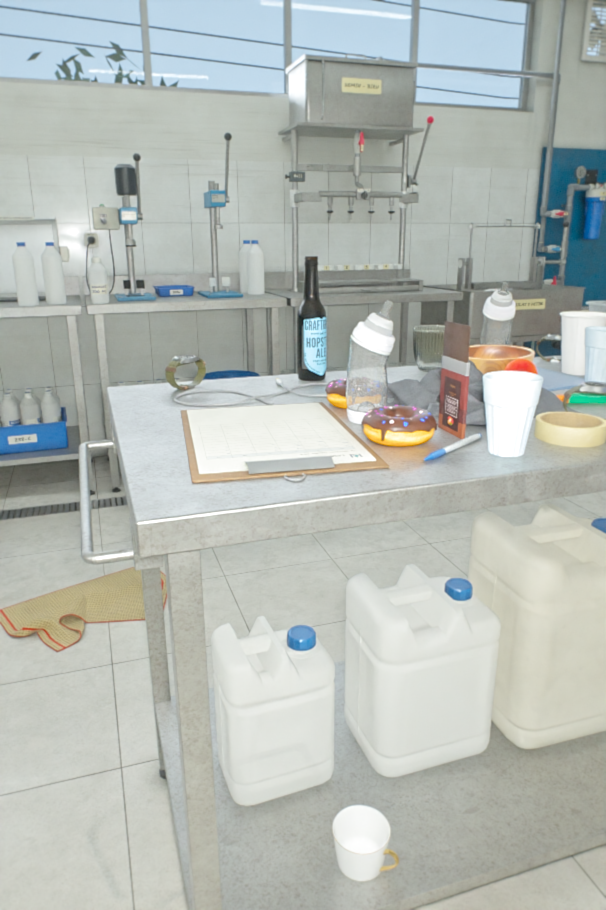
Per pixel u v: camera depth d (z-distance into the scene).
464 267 3.950
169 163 3.284
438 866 1.016
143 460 0.811
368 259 3.750
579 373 1.293
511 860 1.025
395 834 1.071
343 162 3.547
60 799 1.392
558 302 3.522
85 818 1.346
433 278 3.908
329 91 3.095
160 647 1.343
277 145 3.417
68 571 2.354
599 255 4.196
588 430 0.844
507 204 3.915
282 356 3.762
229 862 1.025
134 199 3.284
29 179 3.118
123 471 0.796
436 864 1.019
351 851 0.970
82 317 3.371
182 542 0.655
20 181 3.109
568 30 3.716
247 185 3.430
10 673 1.800
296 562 2.408
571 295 3.535
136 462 0.804
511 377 0.831
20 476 3.309
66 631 1.970
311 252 3.637
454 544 2.541
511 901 1.171
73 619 2.041
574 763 1.213
